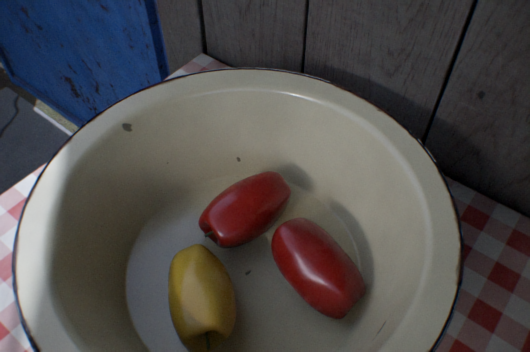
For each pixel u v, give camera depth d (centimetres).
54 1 117.6
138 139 47.5
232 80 49.4
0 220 51.3
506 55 42.4
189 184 53.0
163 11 71.3
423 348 31.1
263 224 46.1
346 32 52.2
